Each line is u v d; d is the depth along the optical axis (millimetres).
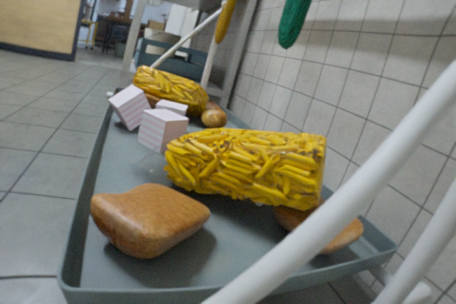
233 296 107
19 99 883
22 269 275
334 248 261
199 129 702
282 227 348
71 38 2307
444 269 318
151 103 659
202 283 218
